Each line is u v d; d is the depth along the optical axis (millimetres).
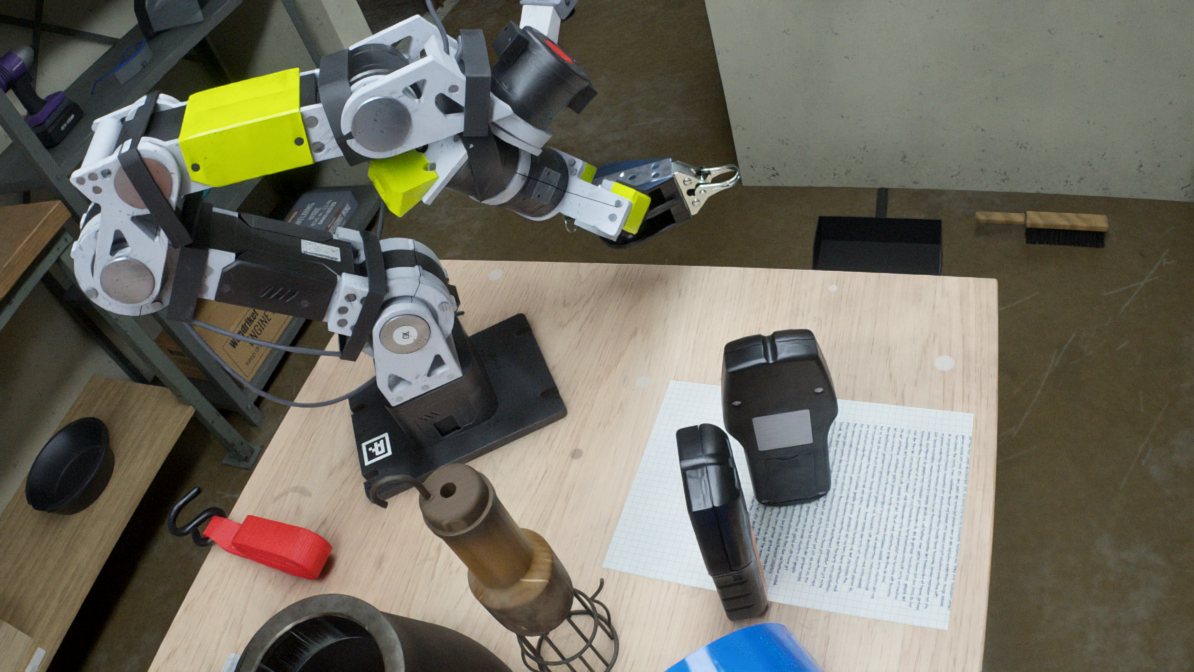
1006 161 1942
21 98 1544
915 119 1942
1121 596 1285
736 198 2259
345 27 2292
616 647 523
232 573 646
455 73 469
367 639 466
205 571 655
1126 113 1712
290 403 601
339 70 473
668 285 736
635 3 3233
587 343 715
